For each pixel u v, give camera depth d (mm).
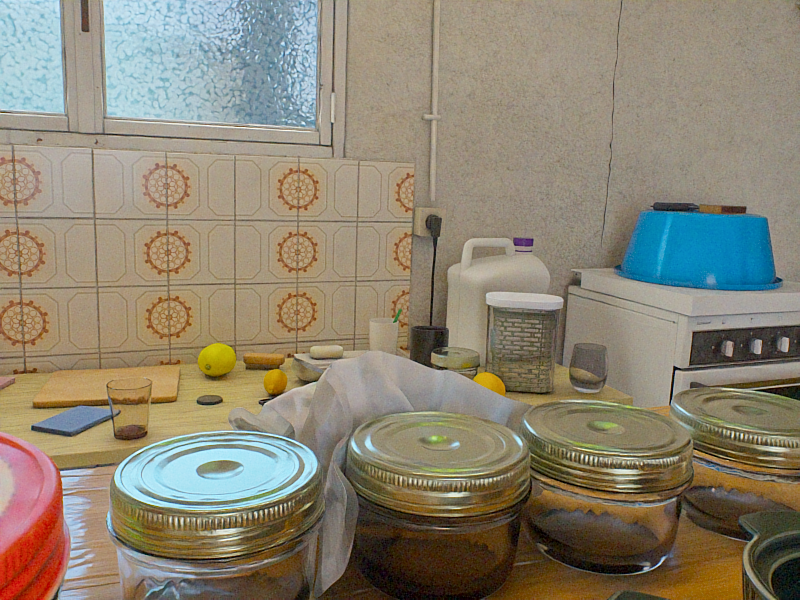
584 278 1985
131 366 1656
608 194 2084
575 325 2030
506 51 1883
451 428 440
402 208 1839
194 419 1308
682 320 1647
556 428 443
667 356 1695
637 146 2093
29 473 114
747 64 2191
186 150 1623
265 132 1683
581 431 443
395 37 1766
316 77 1715
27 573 95
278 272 1747
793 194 2359
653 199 2149
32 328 1565
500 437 423
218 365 1546
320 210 1759
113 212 1585
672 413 502
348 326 1840
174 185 1622
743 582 325
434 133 1827
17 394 1412
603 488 404
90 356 1619
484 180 1925
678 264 1771
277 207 1719
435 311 1939
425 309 1926
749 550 334
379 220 1821
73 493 502
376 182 1801
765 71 2223
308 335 1804
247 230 1702
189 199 1640
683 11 2068
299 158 1720
